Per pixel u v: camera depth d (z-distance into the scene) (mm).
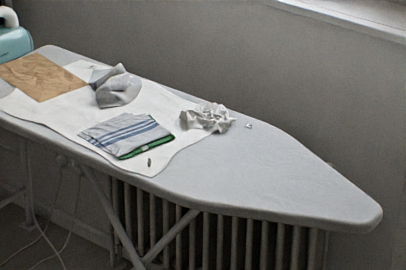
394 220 2406
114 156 2060
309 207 1913
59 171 3127
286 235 2536
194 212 2250
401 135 2282
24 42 2514
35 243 3205
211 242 2730
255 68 2472
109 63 2806
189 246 2748
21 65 2446
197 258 2798
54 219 3298
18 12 2962
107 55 2797
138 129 2155
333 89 2348
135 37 2693
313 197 1944
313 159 2073
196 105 2275
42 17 2903
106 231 3168
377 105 2288
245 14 2416
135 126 2166
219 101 2600
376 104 2288
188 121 2174
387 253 2466
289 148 2112
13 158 3317
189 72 2623
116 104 2261
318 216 1887
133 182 2009
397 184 2352
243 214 1915
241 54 2481
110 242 3031
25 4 2925
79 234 3245
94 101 2283
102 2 2715
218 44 2515
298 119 2457
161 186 1971
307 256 2569
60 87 2341
